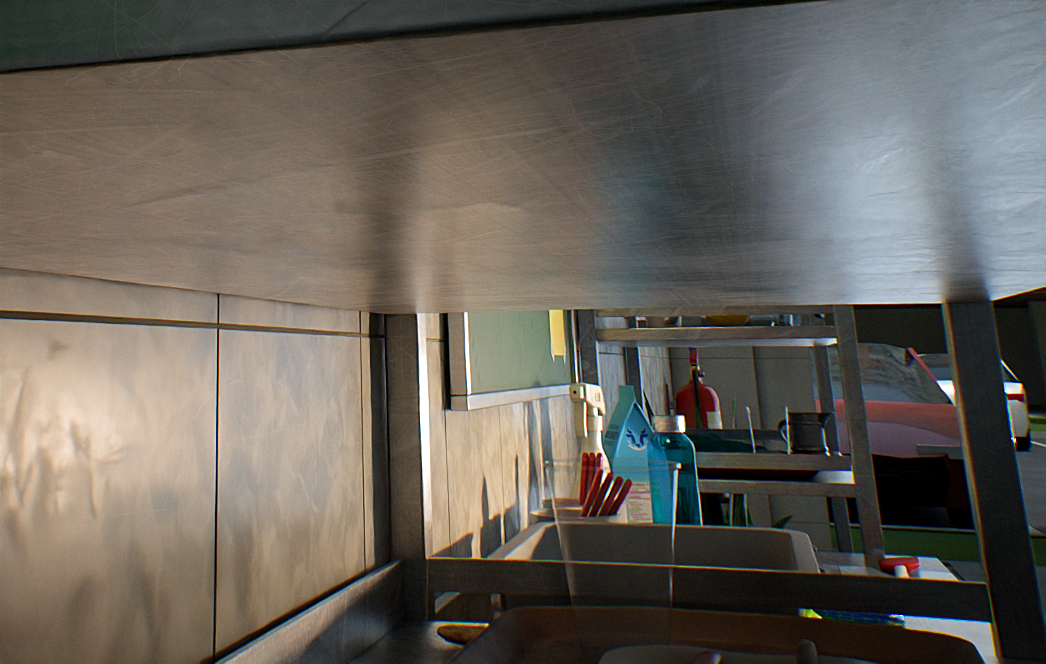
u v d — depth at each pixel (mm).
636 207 387
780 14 176
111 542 632
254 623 797
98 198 341
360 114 237
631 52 194
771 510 5121
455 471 1350
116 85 209
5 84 206
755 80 216
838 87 223
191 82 208
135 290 671
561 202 372
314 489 919
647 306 1038
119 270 573
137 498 660
